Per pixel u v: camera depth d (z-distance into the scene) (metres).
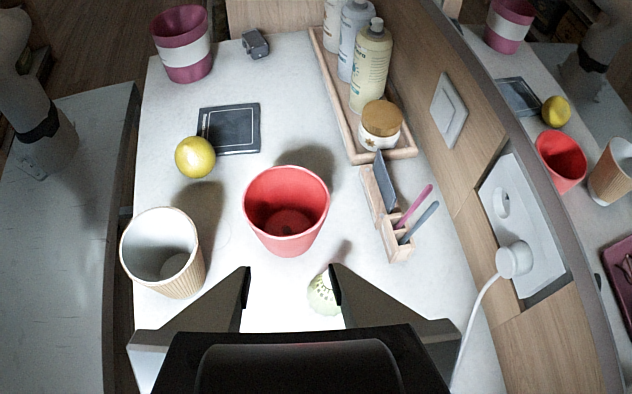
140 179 0.609
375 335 0.089
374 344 0.060
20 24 0.549
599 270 0.247
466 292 0.521
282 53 0.772
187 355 0.077
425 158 0.640
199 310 0.129
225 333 0.090
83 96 0.913
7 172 0.783
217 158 0.632
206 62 0.711
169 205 0.585
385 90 0.698
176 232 0.498
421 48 0.568
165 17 0.667
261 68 0.747
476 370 0.462
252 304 0.511
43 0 2.773
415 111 0.648
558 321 0.334
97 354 0.584
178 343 0.084
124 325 1.335
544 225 0.363
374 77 0.596
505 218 0.425
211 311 0.129
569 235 0.298
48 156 0.747
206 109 0.677
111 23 2.379
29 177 0.776
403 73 0.664
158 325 0.489
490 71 0.366
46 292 0.635
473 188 0.499
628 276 0.212
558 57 0.258
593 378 0.269
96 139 0.833
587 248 0.262
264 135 0.658
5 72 0.519
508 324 0.438
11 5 1.656
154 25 0.648
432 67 0.547
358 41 0.556
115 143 0.826
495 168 0.425
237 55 0.769
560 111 0.273
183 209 0.582
